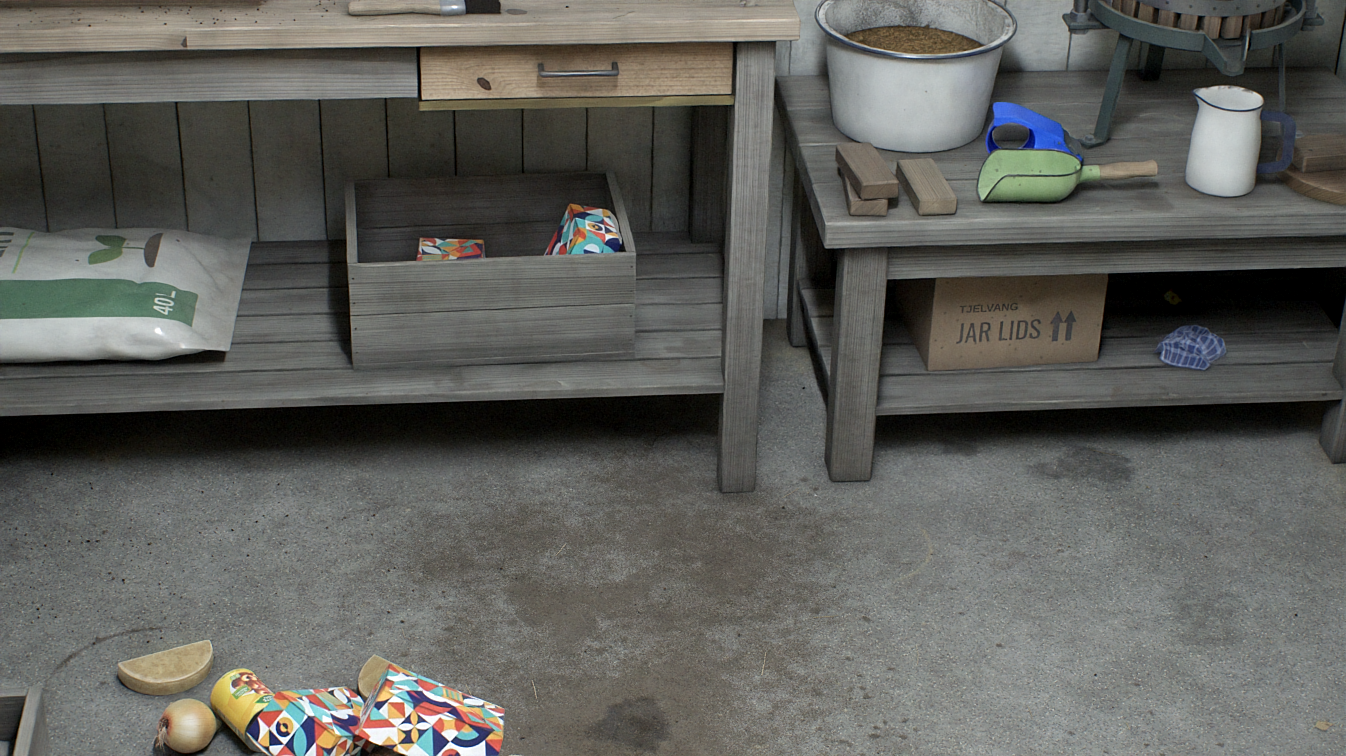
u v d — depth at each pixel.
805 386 4.178
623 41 3.403
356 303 3.708
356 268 3.677
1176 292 4.197
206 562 3.655
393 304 3.718
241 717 3.232
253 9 3.393
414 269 3.693
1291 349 4.047
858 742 3.314
